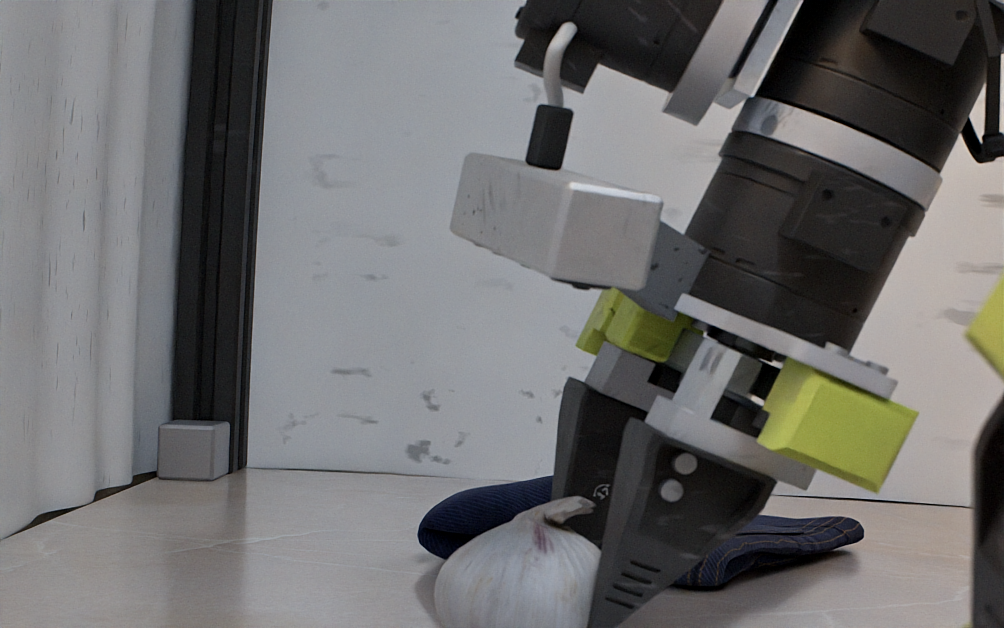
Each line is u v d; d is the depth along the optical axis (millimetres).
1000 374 299
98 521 803
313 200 978
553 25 526
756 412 515
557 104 532
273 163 972
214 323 962
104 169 835
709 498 522
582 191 484
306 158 973
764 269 530
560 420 604
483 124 961
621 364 581
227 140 938
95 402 857
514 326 980
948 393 980
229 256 949
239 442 985
